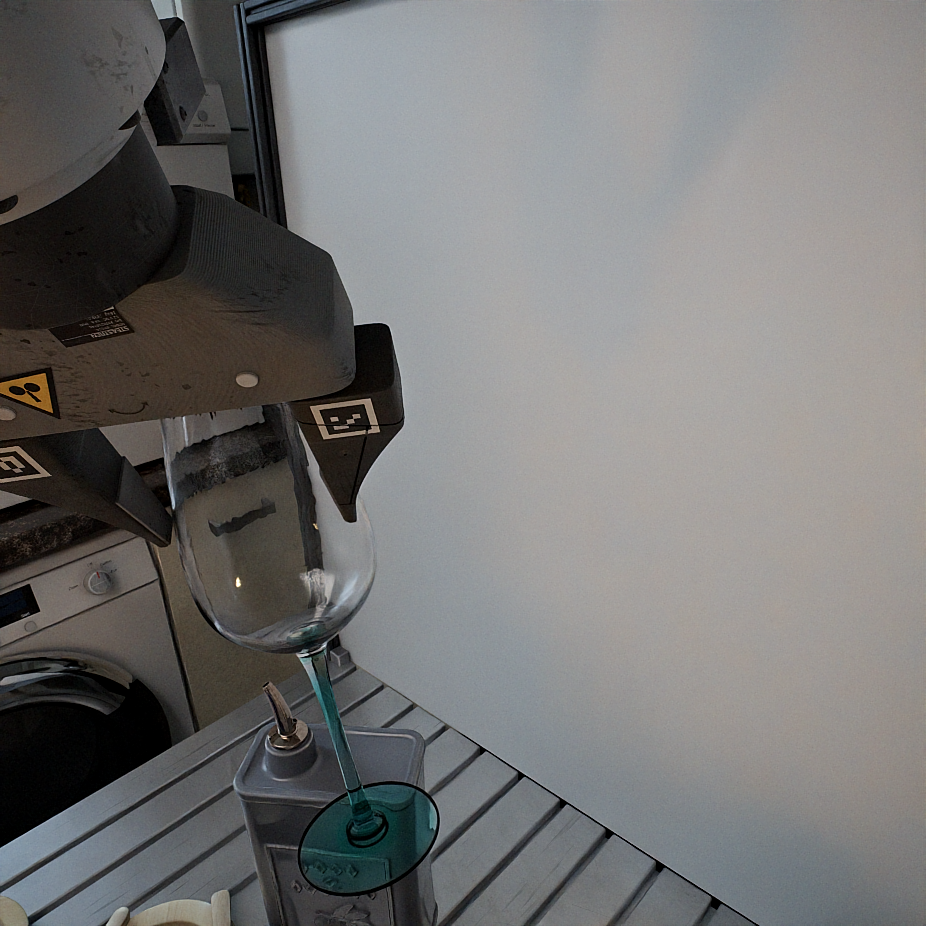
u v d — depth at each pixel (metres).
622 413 0.543
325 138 0.678
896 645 0.452
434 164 0.594
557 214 0.528
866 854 0.513
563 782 0.731
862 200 0.389
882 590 0.448
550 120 0.507
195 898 0.652
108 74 0.117
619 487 0.566
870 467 0.430
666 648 0.584
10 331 0.163
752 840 0.583
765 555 0.497
